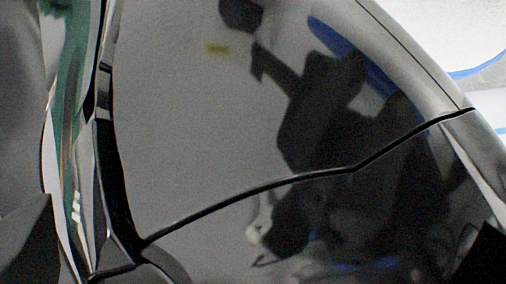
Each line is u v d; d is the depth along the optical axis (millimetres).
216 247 98
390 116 117
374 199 109
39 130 162
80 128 109
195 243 98
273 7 121
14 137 164
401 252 108
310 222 103
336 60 118
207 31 115
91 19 123
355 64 120
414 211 111
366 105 116
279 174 104
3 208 164
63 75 126
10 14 166
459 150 123
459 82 417
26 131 163
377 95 118
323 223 104
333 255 103
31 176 162
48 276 123
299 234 102
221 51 113
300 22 121
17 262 110
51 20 137
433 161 118
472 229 116
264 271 99
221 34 115
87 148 105
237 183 102
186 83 110
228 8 119
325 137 110
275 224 101
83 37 122
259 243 100
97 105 108
